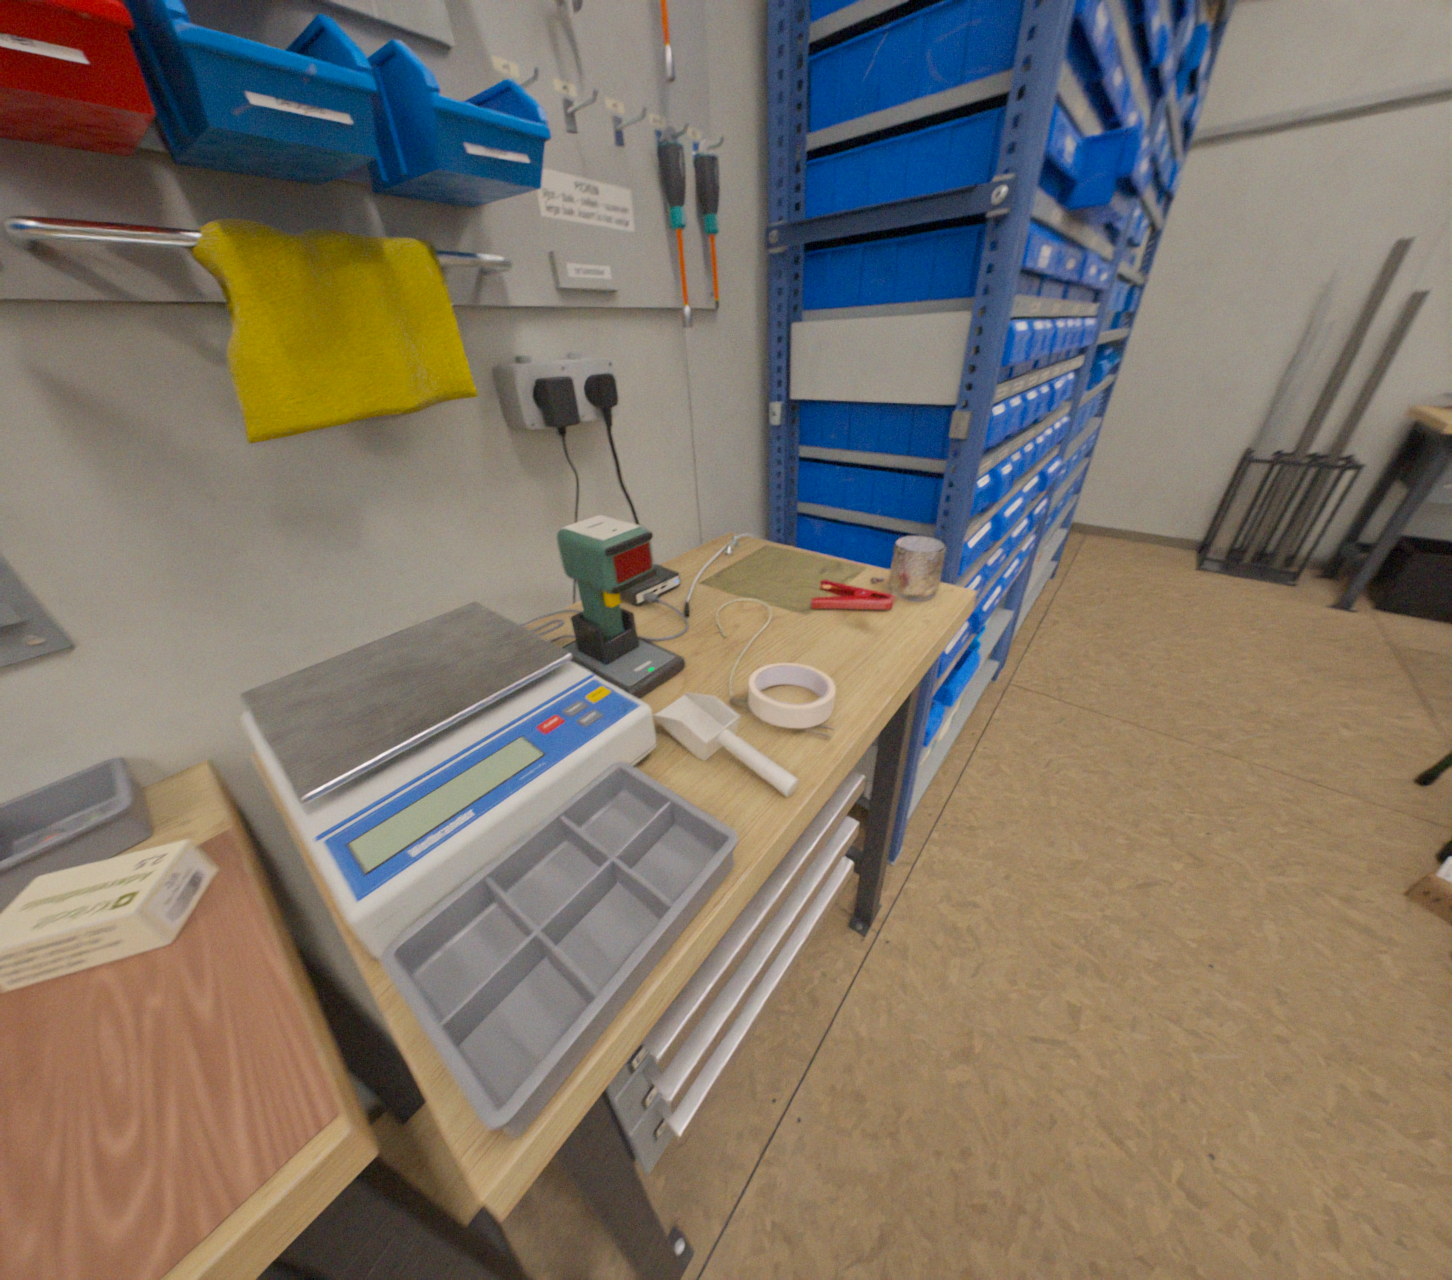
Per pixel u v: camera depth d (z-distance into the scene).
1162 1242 0.772
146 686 0.466
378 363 0.453
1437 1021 0.995
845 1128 0.897
